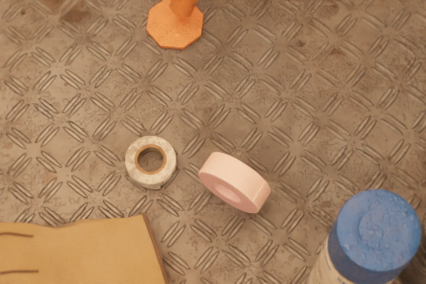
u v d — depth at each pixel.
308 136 0.941
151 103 0.956
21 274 0.853
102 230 0.889
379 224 0.666
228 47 0.978
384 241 0.662
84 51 0.978
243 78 0.965
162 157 0.935
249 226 0.908
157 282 0.865
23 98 0.960
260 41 0.980
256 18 0.990
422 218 0.781
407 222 0.666
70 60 0.974
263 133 0.943
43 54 0.977
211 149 0.937
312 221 0.909
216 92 0.960
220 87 0.962
